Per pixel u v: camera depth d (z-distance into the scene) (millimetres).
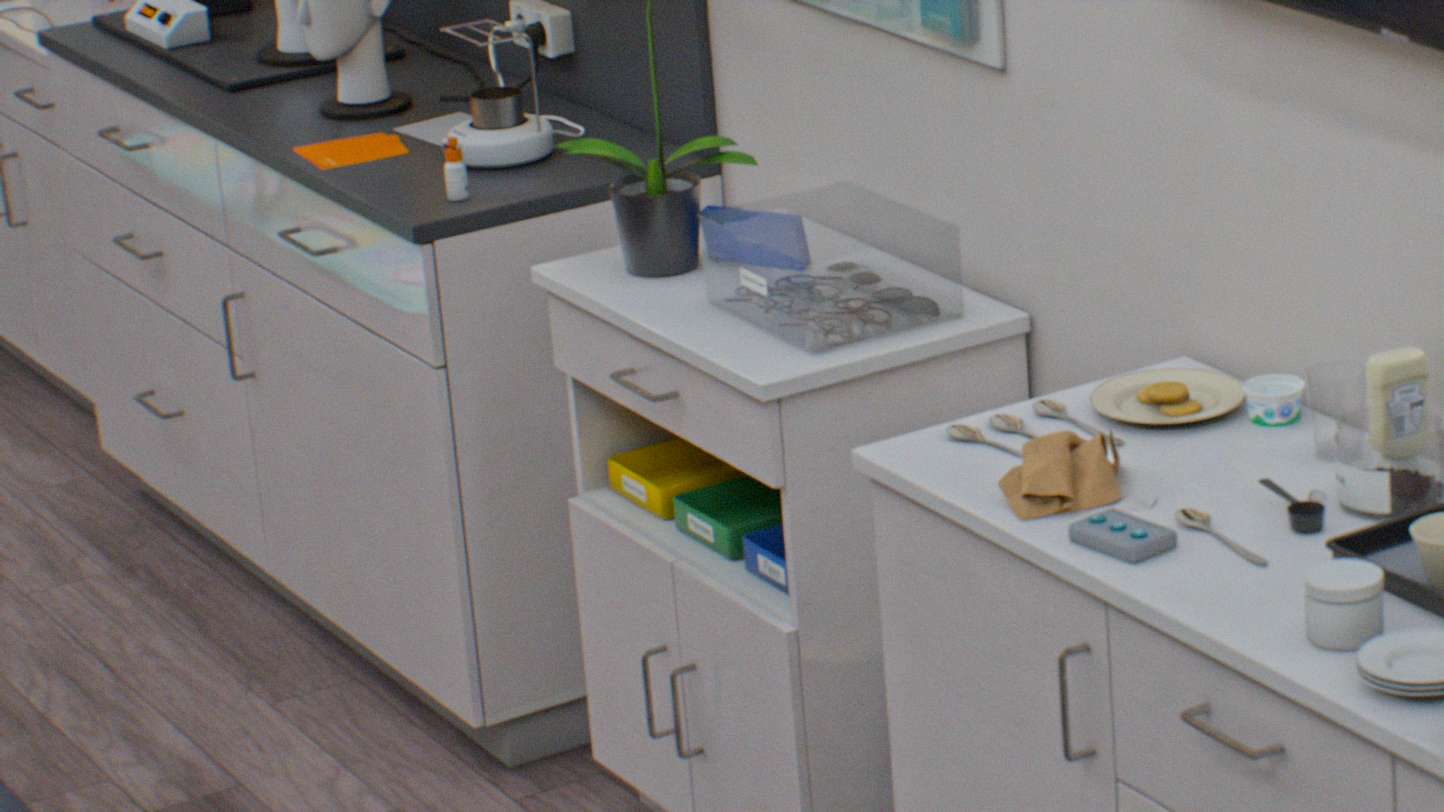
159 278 6553
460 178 5612
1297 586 4065
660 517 5380
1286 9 4469
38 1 7448
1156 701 4099
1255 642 3929
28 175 7329
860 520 5031
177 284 6480
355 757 5903
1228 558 4150
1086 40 4849
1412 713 3744
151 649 6355
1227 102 4613
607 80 6007
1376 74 4349
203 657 6311
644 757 5481
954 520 4359
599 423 5498
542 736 5855
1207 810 4059
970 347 5069
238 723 6049
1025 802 4391
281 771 5868
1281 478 4370
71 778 5884
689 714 5318
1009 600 4322
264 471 6311
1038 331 5102
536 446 5711
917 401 5040
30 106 7225
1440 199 4298
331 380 5957
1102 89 4842
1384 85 4341
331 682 6184
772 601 5079
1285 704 3887
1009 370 5114
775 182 5649
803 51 5489
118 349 6828
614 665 5501
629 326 5176
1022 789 4391
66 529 6908
